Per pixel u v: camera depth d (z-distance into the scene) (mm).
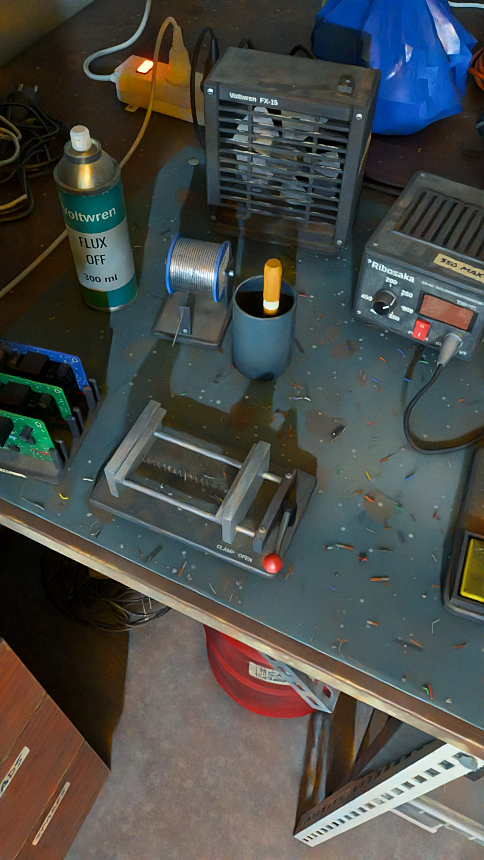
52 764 894
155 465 600
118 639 1421
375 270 668
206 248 682
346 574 566
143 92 951
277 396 673
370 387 681
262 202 767
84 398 653
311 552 577
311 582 561
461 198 702
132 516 580
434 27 841
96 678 1375
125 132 937
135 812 1240
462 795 1113
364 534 587
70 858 1197
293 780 1274
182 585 559
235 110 688
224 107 689
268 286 596
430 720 503
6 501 603
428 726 510
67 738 910
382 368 696
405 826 1233
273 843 1215
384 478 620
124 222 669
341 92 663
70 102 979
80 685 1367
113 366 692
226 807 1247
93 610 1413
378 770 823
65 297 748
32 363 602
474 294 631
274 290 599
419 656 528
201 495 593
